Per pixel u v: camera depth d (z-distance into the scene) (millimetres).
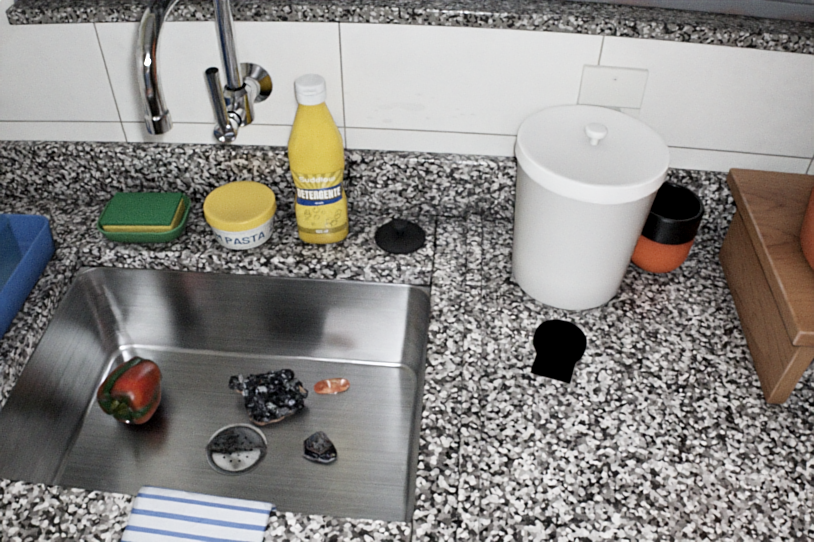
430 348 785
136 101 884
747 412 717
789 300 653
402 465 880
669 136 850
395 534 628
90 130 922
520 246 812
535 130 756
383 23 761
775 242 714
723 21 738
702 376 753
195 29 807
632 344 787
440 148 897
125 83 866
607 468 674
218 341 999
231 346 1003
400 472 873
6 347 787
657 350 780
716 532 622
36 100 893
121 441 903
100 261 921
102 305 964
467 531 621
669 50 770
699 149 858
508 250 900
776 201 765
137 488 854
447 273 871
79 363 923
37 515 637
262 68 835
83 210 968
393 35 794
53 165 944
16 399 786
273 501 844
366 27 789
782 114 809
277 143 914
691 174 869
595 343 788
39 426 830
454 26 757
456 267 878
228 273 917
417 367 970
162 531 622
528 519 637
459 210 940
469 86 831
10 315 805
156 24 549
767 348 730
